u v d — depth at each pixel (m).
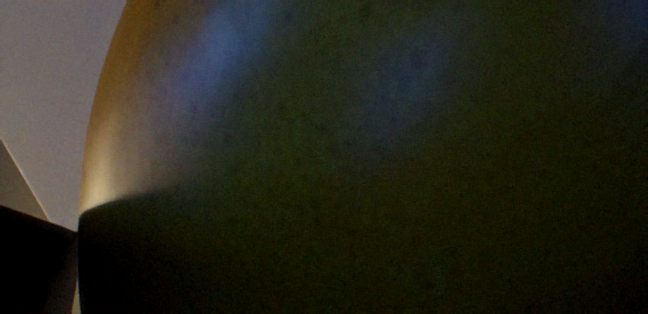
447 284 0.094
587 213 0.091
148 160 0.103
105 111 0.110
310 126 0.093
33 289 0.113
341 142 0.092
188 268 0.102
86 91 0.530
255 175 0.096
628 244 0.093
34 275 0.112
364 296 0.095
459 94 0.088
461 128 0.089
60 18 0.501
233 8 0.096
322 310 0.097
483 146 0.089
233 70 0.096
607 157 0.089
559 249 0.092
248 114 0.095
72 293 0.131
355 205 0.093
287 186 0.095
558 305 0.096
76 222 0.602
